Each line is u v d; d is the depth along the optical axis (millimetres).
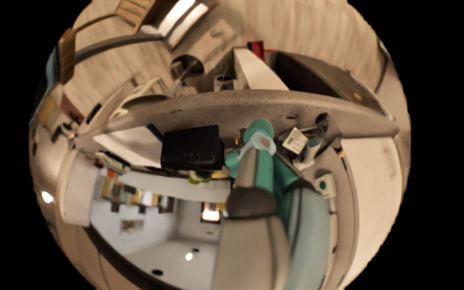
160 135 257
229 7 383
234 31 576
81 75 514
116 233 1151
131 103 406
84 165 590
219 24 526
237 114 194
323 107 145
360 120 132
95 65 540
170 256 1731
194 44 688
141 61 748
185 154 217
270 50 648
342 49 333
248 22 488
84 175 567
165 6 268
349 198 124
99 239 345
